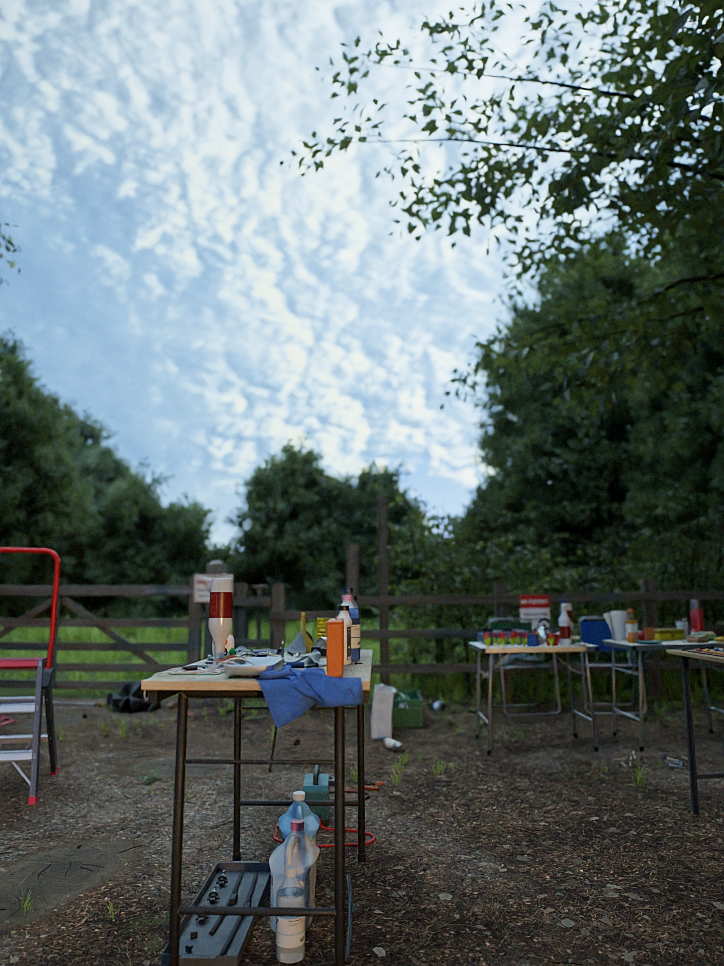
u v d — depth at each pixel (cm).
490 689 423.2
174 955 156.1
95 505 4258.3
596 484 1828.5
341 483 2276.9
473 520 2166.9
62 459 2082.0
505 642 430.3
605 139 587.0
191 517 2373.0
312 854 201.6
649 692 629.0
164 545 2258.7
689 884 215.8
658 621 699.6
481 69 730.1
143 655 645.7
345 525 2256.6
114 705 588.9
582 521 1864.9
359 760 249.7
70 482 2066.5
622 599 638.9
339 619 188.8
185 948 177.8
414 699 568.7
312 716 561.1
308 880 194.5
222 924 194.0
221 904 207.5
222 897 212.7
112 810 303.5
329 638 169.8
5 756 317.9
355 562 654.8
